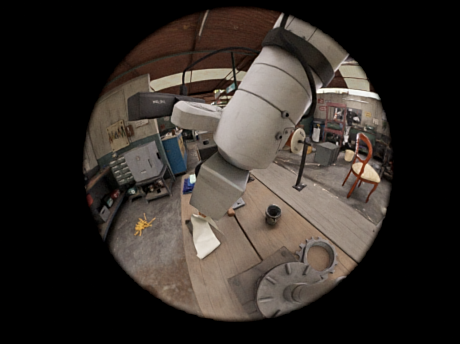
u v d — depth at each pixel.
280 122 0.070
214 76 2.863
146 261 0.541
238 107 0.073
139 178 1.192
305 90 0.057
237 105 0.073
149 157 1.191
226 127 0.081
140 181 1.241
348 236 0.160
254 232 0.265
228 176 0.085
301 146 0.380
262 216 0.312
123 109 0.983
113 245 0.490
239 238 0.252
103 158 0.979
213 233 0.270
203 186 0.089
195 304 0.300
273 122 0.069
